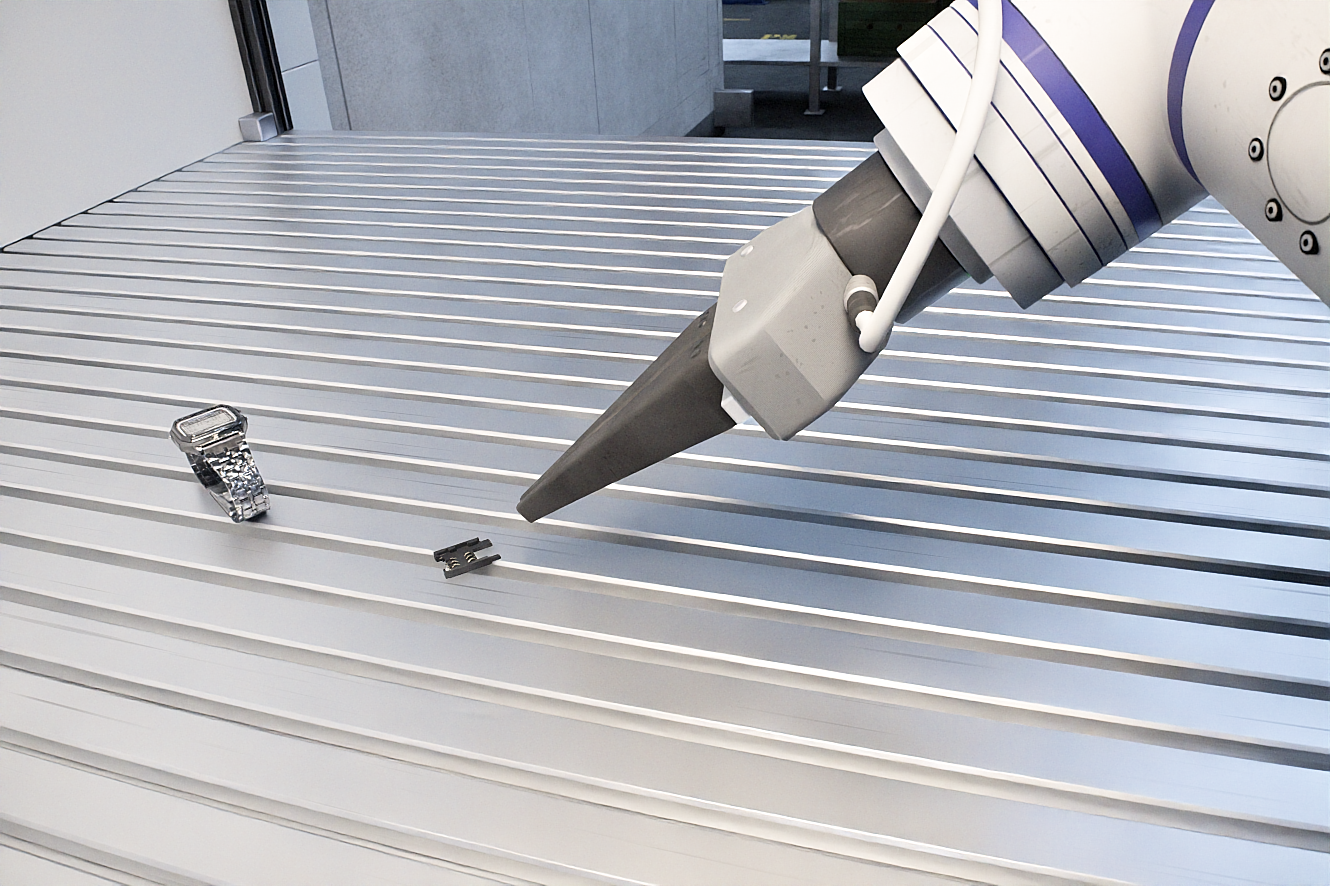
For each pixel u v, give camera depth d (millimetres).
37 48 863
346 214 874
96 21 920
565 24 2531
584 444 397
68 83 899
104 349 654
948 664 370
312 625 406
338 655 392
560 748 345
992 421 521
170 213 910
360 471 507
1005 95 286
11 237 862
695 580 420
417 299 698
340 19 1678
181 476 520
